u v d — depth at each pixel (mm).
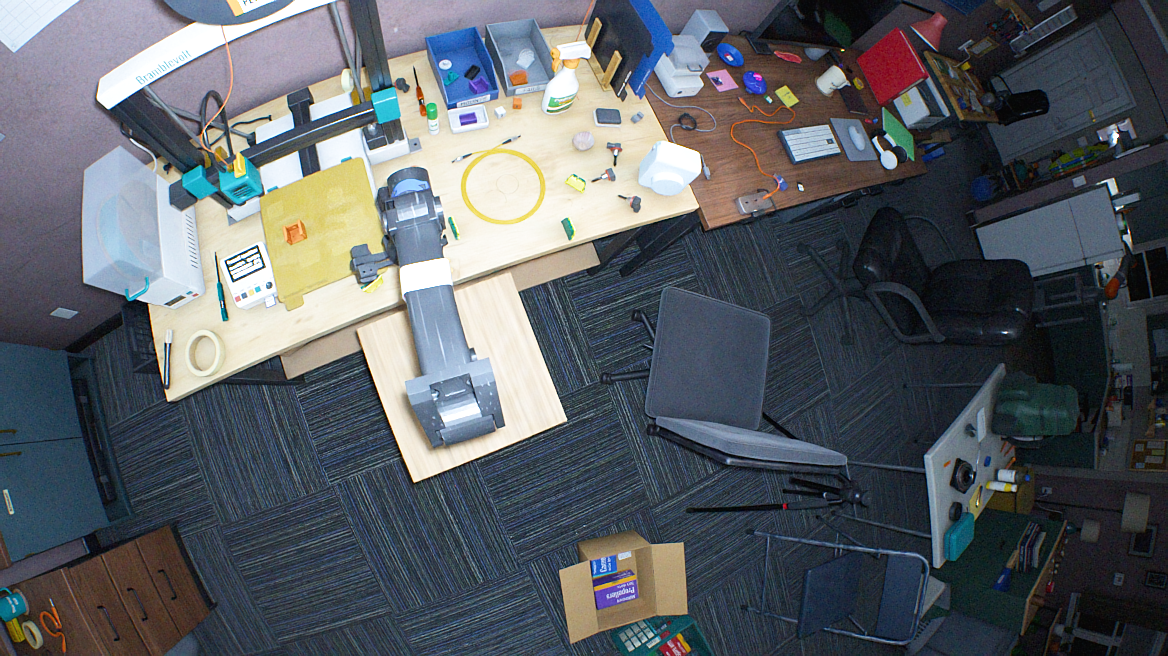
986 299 1260
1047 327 2976
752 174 1132
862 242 1572
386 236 607
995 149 3146
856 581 1441
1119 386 2138
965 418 1329
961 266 1425
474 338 820
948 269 1491
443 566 1534
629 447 1744
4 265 526
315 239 706
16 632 420
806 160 1181
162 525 1238
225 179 537
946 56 1550
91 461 1060
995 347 2609
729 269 1931
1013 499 2090
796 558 1897
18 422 678
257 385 1432
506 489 1620
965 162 2806
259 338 756
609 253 1477
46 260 668
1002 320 1114
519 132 919
